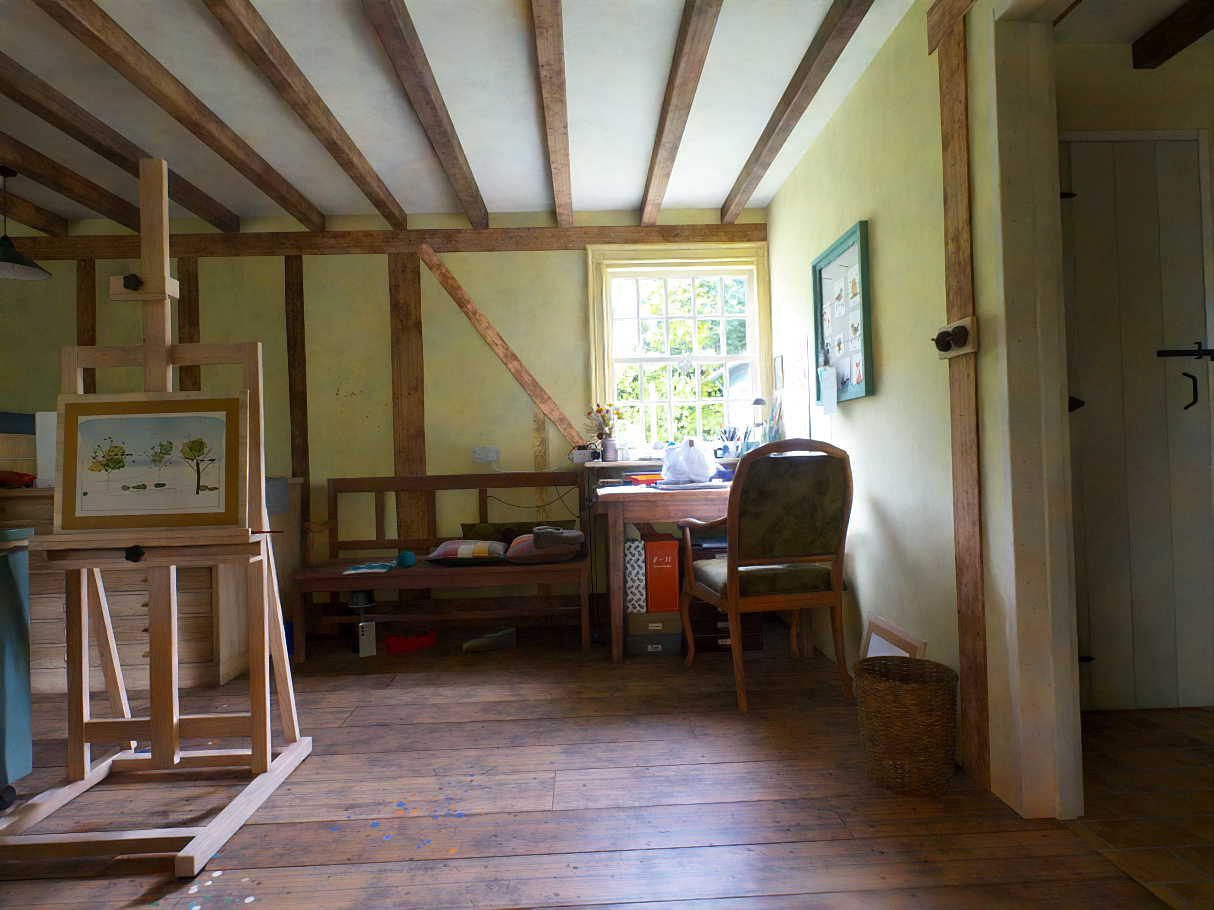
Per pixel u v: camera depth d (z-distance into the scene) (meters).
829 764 1.923
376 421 3.604
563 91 2.289
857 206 2.478
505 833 1.617
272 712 2.459
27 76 2.225
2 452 3.137
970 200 1.761
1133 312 2.256
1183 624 2.246
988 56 1.663
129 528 1.795
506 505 3.620
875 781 1.795
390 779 1.910
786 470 2.322
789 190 3.268
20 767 1.803
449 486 3.552
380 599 3.590
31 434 3.403
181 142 2.761
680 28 2.092
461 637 3.428
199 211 3.280
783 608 2.414
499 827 1.644
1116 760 1.895
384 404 3.607
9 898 1.425
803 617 2.938
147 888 1.445
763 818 1.650
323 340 3.601
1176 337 2.260
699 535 3.652
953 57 1.809
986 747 1.750
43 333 3.554
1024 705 1.615
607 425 3.370
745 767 1.920
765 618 3.570
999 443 1.670
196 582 2.757
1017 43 1.639
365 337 3.609
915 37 2.022
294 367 3.586
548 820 1.669
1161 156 2.268
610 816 1.680
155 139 2.730
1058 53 2.261
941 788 1.727
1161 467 2.251
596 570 3.548
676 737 2.137
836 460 2.346
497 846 1.564
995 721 1.720
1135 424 2.251
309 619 3.568
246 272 3.593
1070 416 2.244
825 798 1.736
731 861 1.479
